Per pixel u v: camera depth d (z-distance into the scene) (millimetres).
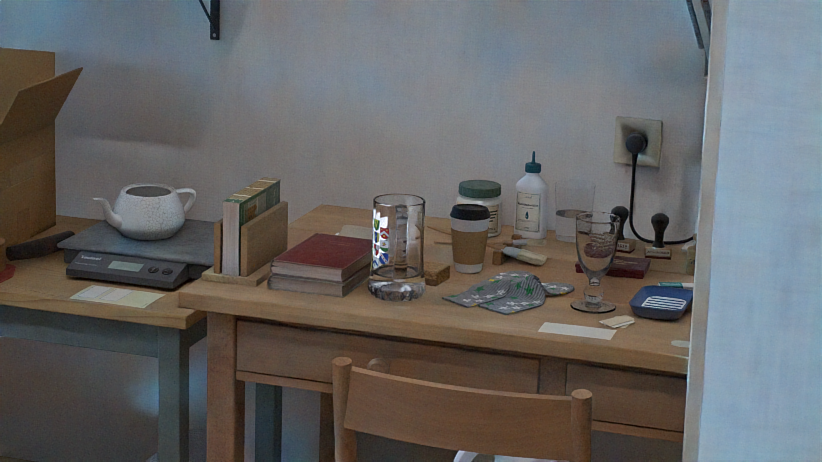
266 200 3434
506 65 3720
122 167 4012
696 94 3623
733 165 1535
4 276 3631
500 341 3151
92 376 4140
